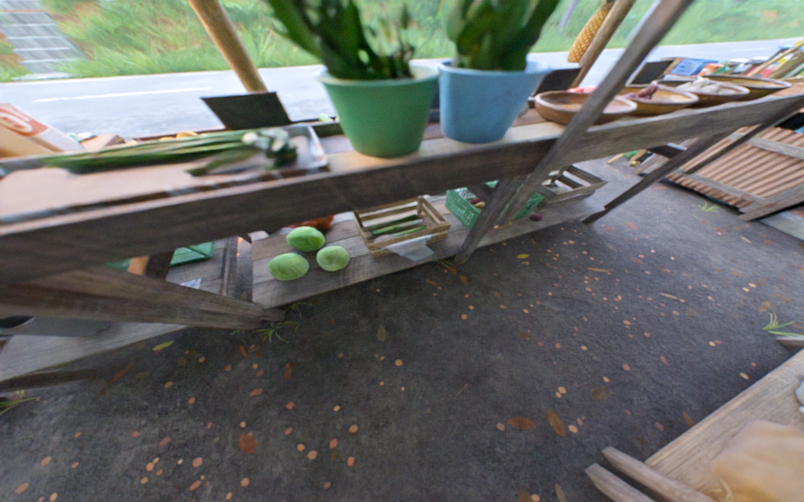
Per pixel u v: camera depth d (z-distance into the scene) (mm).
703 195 1706
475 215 1047
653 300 1082
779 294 1104
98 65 4803
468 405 794
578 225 1468
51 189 323
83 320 704
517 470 680
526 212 1196
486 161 434
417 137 404
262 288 933
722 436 642
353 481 665
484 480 666
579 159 556
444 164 400
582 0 8285
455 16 338
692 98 567
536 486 657
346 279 964
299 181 327
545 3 268
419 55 6589
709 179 1563
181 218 313
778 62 4016
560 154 457
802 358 787
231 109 430
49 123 2708
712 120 613
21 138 499
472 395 815
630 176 1905
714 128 668
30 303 338
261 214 358
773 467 523
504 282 1157
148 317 489
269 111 455
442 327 992
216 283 889
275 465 689
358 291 1122
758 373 862
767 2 12214
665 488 532
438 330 982
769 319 1014
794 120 2212
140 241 325
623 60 311
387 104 315
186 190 307
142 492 651
